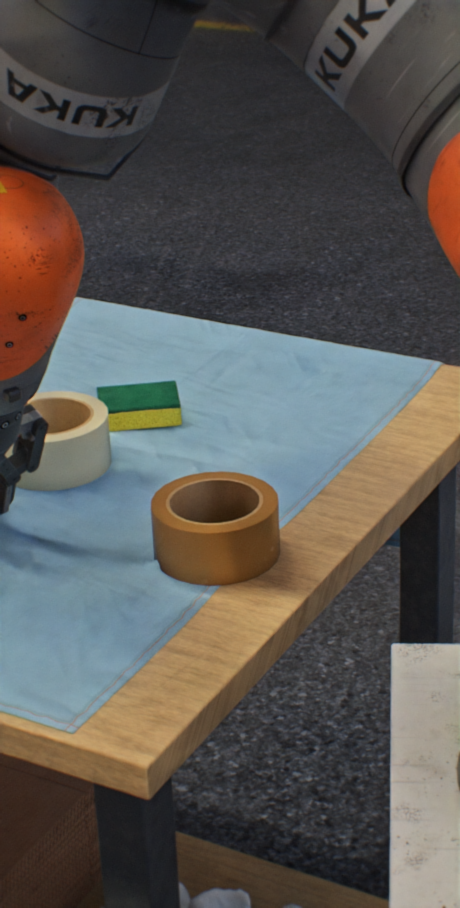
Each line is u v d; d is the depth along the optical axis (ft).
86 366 6.180
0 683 4.478
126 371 6.130
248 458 5.518
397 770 3.970
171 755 4.255
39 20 3.697
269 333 6.358
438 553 6.050
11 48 3.752
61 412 5.586
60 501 5.317
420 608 6.182
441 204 3.241
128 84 3.794
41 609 4.782
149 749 4.215
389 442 5.584
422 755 4.015
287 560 4.966
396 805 3.861
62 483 5.367
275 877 6.716
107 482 5.413
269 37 3.406
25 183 4.217
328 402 5.851
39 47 3.718
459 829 3.782
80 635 4.661
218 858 6.825
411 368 6.052
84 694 4.422
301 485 5.348
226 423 5.741
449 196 3.215
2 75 3.800
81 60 3.726
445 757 4.005
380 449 5.544
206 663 4.528
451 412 5.756
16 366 4.403
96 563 4.986
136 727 4.295
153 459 5.536
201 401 5.895
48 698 4.412
